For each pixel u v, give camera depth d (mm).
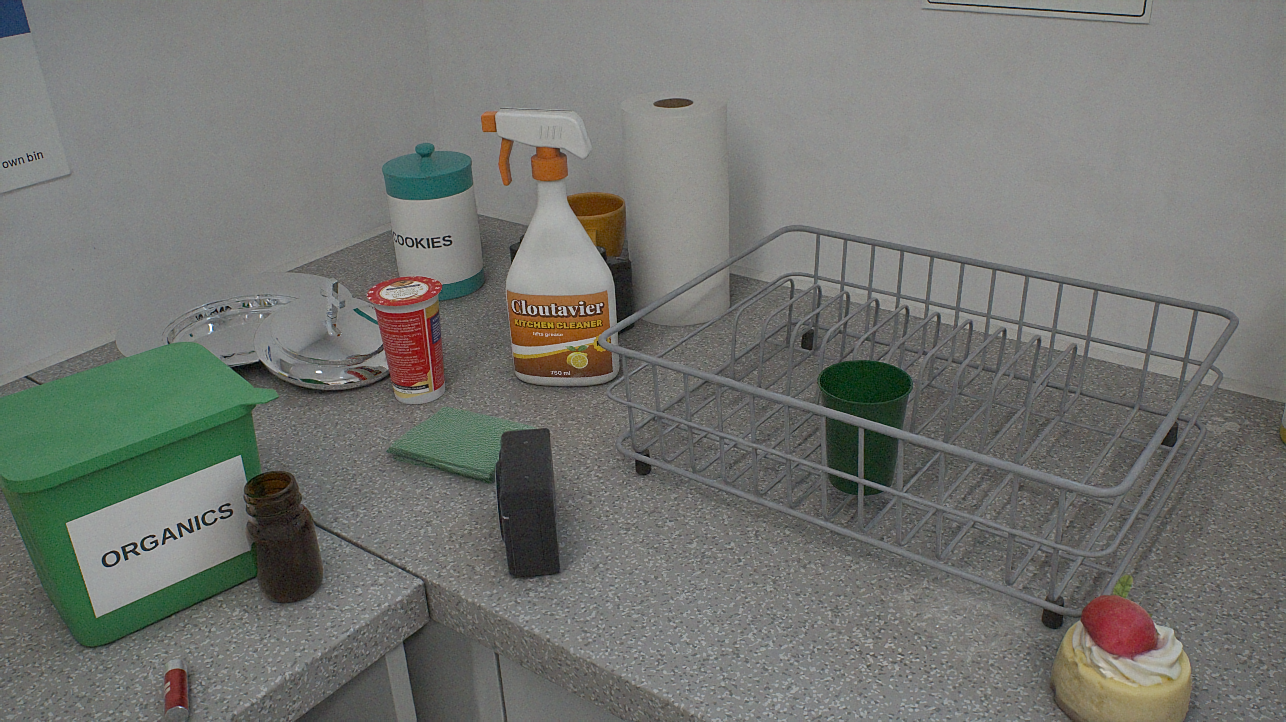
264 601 835
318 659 781
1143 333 1086
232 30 1305
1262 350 1025
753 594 815
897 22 1118
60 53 1158
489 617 818
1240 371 1044
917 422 1019
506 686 918
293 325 1137
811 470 920
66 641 806
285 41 1364
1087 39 1014
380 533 906
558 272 1061
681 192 1160
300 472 995
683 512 911
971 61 1087
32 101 1146
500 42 1456
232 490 820
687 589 823
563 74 1411
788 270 1315
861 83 1167
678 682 738
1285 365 1017
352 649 806
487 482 964
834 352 1152
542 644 789
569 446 1012
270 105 1369
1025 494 910
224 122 1325
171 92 1264
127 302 1282
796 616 791
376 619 818
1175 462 941
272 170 1393
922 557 804
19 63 1127
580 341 1086
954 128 1124
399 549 885
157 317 1261
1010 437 989
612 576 841
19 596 855
